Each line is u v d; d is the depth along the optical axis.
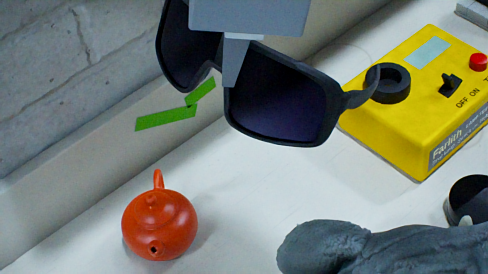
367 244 0.550
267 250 0.802
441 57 0.883
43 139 0.789
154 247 0.764
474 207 0.778
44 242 0.836
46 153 0.790
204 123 0.926
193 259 0.803
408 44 0.904
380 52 0.998
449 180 0.841
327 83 0.459
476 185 0.798
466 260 0.522
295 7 0.372
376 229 0.806
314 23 0.972
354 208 0.828
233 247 0.809
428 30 0.918
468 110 0.825
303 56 0.993
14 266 0.816
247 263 0.793
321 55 1.004
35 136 0.779
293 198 0.846
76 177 0.823
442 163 0.858
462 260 0.521
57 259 0.818
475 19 1.013
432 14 1.043
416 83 0.857
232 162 0.891
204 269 0.793
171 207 0.773
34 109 0.760
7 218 0.782
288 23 0.380
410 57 0.887
